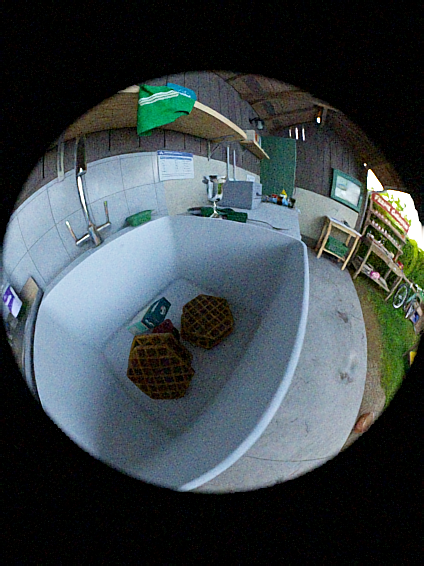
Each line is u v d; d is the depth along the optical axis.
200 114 0.146
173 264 0.552
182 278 0.606
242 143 0.621
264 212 0.570
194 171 0.521
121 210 0.341
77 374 0.100
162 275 0.519
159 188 0.428
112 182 0.244
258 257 0.322
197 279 0.546
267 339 0.178
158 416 0.178
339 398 0.295
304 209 1.735
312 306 1.069
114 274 0.327
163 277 0.527
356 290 1.155
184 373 0.251
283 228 0.371
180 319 0.439
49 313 0.116
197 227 0.381
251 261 0.343
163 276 0.526
